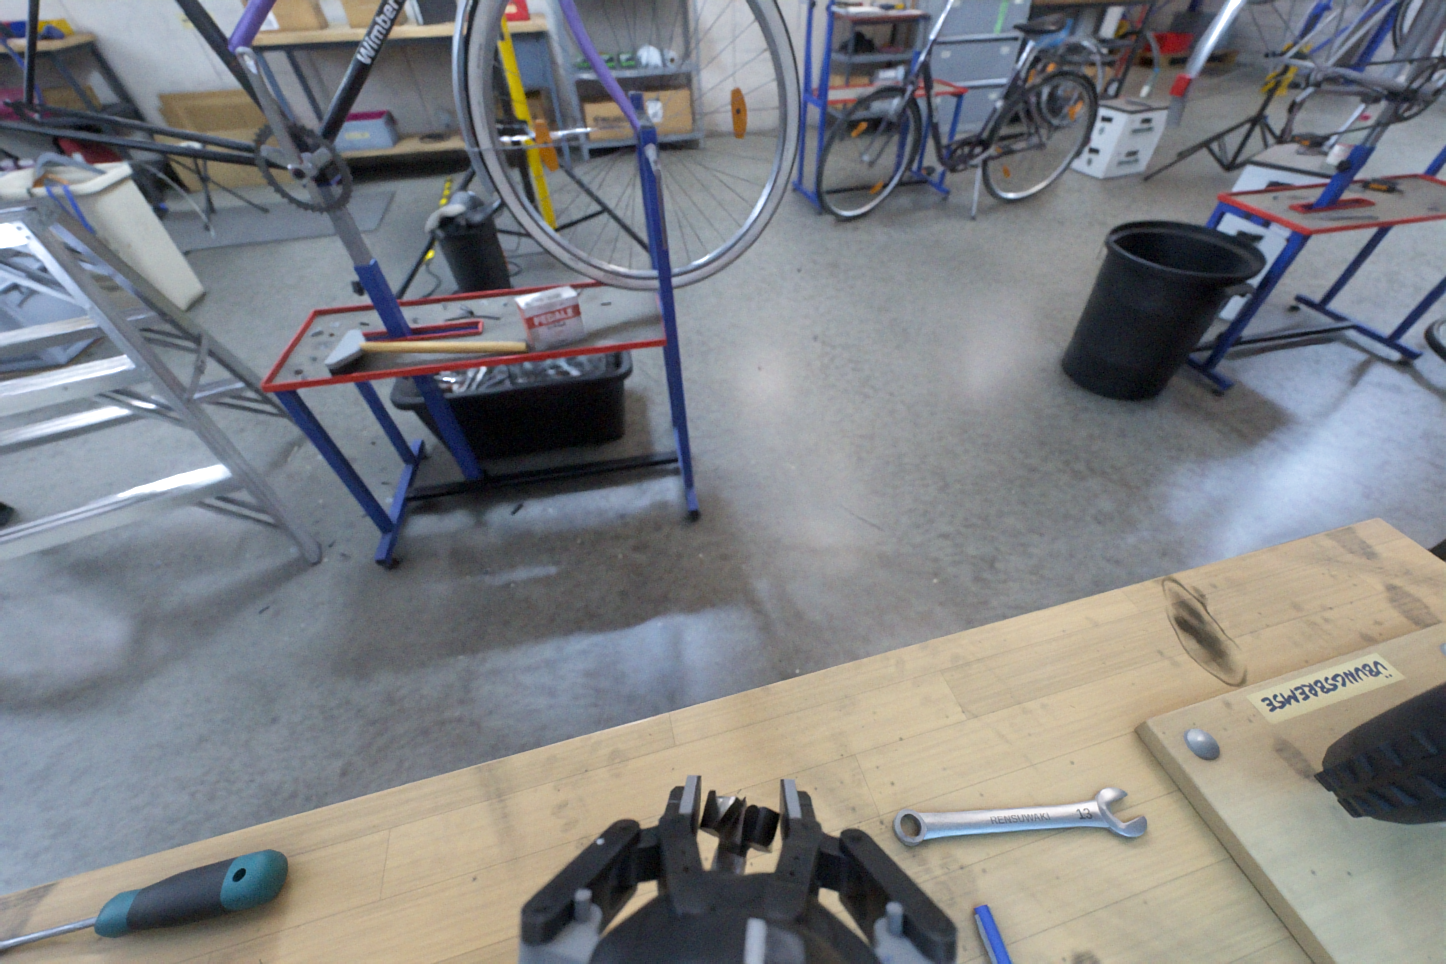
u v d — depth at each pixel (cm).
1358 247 301.1
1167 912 33.2
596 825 36.8
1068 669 44.0
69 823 112.7
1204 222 329.2
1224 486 175.3
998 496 173.6
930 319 252.4
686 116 436.2
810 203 361.3
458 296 148.2
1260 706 39.9
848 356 231.5
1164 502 170.8
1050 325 247.1
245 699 130.6
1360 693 40.5
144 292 138.6
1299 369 220.3
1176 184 377.5
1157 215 338.1
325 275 294.3
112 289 252.0
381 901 34.1
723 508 171.6
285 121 98.8
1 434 155.1
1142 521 165.5
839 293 271.6
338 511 173.0
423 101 415.0
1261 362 224.1
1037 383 216.0
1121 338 193.4
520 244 317.6
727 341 241.3
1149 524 164.6
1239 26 679.5
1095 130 380.6
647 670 134.3
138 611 148.1
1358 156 175.3
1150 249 203.8
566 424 183.1
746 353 234.3
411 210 362.4
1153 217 335.9
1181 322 182.0
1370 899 32.0
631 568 155.9
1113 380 203.8
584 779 38.8
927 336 242.0
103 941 32.9
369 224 343.6
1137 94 576.9
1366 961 30.1
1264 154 222.3
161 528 169.0
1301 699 40.2
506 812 37.4
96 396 124.4
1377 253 295.4
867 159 310.8
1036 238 315.9
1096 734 40.5
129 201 242.2
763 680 132.1
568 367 184.4
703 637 140.4
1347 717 39.3
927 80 287.2
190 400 134.6
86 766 120.4
